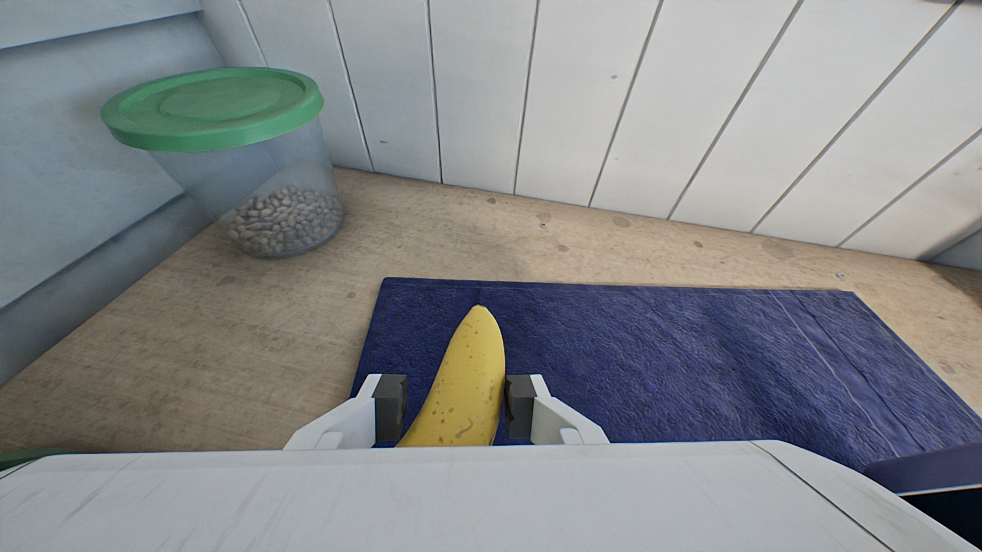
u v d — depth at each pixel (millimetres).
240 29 273
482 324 136
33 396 176
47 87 198
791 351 218
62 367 188
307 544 53
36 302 211
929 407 195
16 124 188
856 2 190
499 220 305
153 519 56
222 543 53
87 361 191
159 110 190
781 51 212
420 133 310
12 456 147
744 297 249
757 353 215
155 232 270
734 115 245
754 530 60
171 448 163
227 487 62
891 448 178
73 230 216
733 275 271
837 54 208
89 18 205
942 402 197
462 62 257
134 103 194
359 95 295
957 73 203
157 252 273
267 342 206
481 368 121
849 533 60
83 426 167
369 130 319
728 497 66
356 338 211
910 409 193
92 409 173
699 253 288
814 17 198
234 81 224
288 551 52
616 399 188
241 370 192
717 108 244
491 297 236
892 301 260
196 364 193
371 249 269
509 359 202
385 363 196
